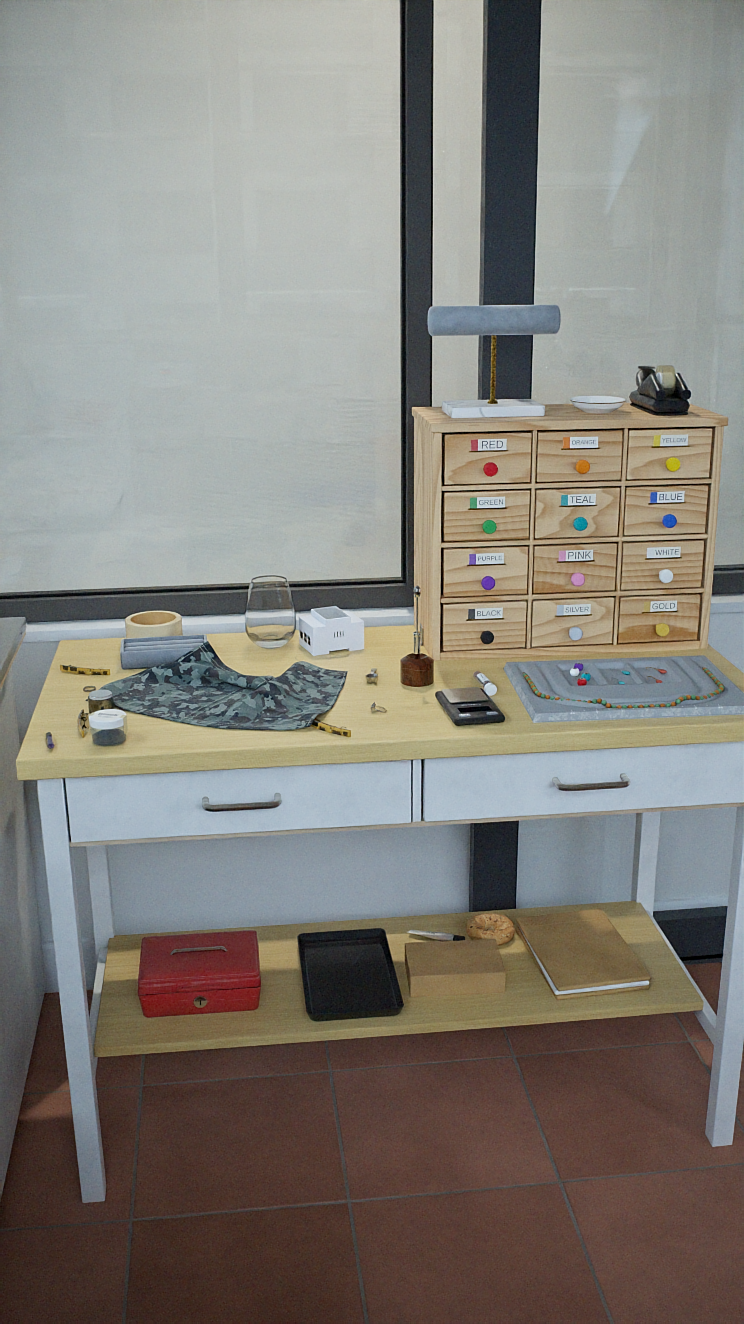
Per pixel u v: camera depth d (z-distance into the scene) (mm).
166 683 1988
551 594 2077
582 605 2088
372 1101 2220
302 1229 1931
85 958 2532
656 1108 2193
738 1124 2150
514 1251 1884
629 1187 2010
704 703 1858
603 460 2015
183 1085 2266
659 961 2253
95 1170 1969
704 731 1816
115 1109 2203
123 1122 2170
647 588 2093
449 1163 2068
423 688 1966
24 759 1713
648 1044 2370
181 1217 1957
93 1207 1977
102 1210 1971
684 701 1869
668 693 1900
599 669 2028
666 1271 1842
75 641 2208
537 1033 2405
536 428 1980
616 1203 1976
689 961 2632
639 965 2195
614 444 2009
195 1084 2268
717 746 1860
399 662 2085
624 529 2056
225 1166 2065
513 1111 2191
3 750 2118
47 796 1763
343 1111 2195
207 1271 1852
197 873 2517
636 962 2204
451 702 1860
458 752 1781
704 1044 2365
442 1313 1775
